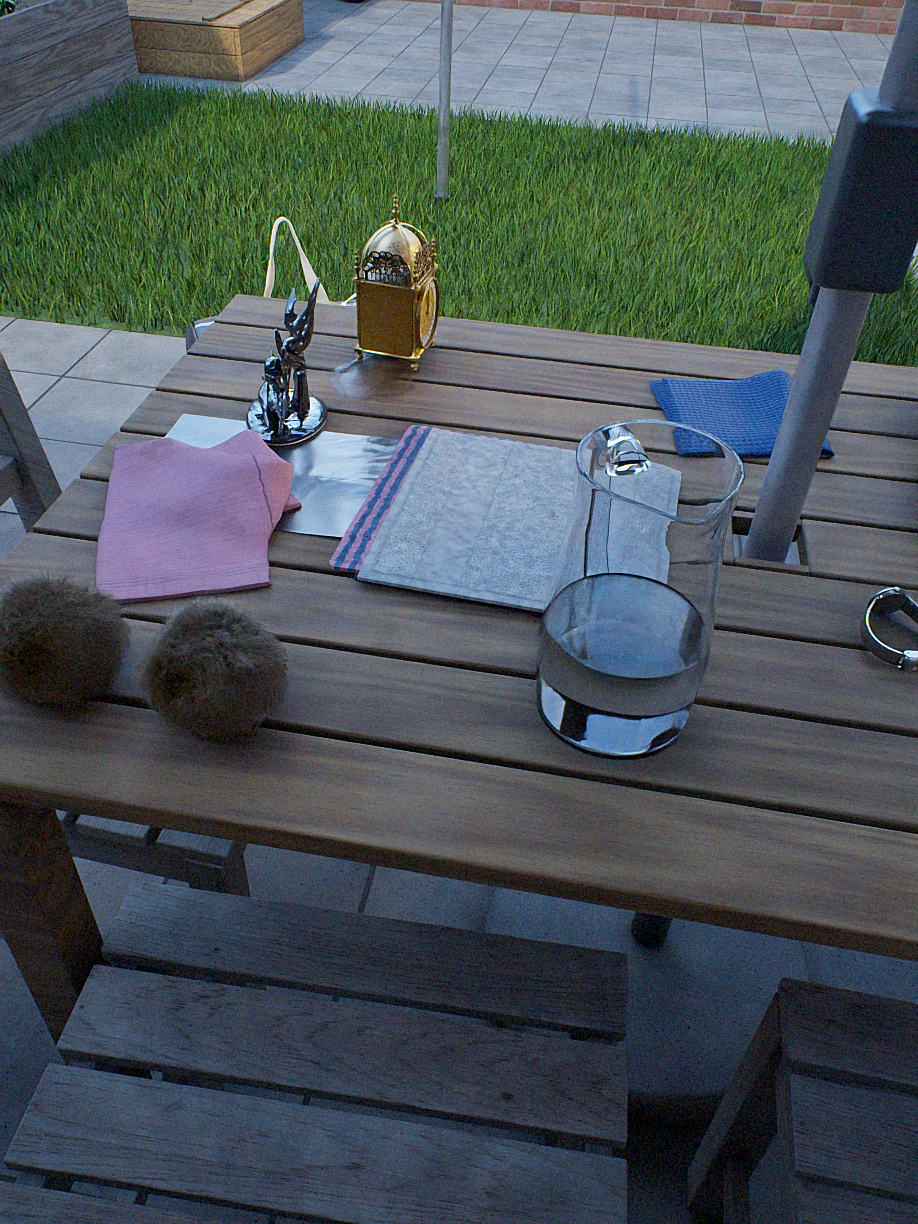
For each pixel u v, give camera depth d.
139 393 2.553
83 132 4.265
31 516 1.336
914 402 1.095
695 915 0.601
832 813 0.652
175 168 3.839
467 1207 0.733
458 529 0.862
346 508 0.896
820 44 6.360
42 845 0.787
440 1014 1.298
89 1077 0.795
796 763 0.682
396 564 0.822
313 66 5.429
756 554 0.881
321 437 0.992
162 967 0.883
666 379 1.102
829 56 6.083
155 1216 0.722
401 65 5.524
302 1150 0.759
